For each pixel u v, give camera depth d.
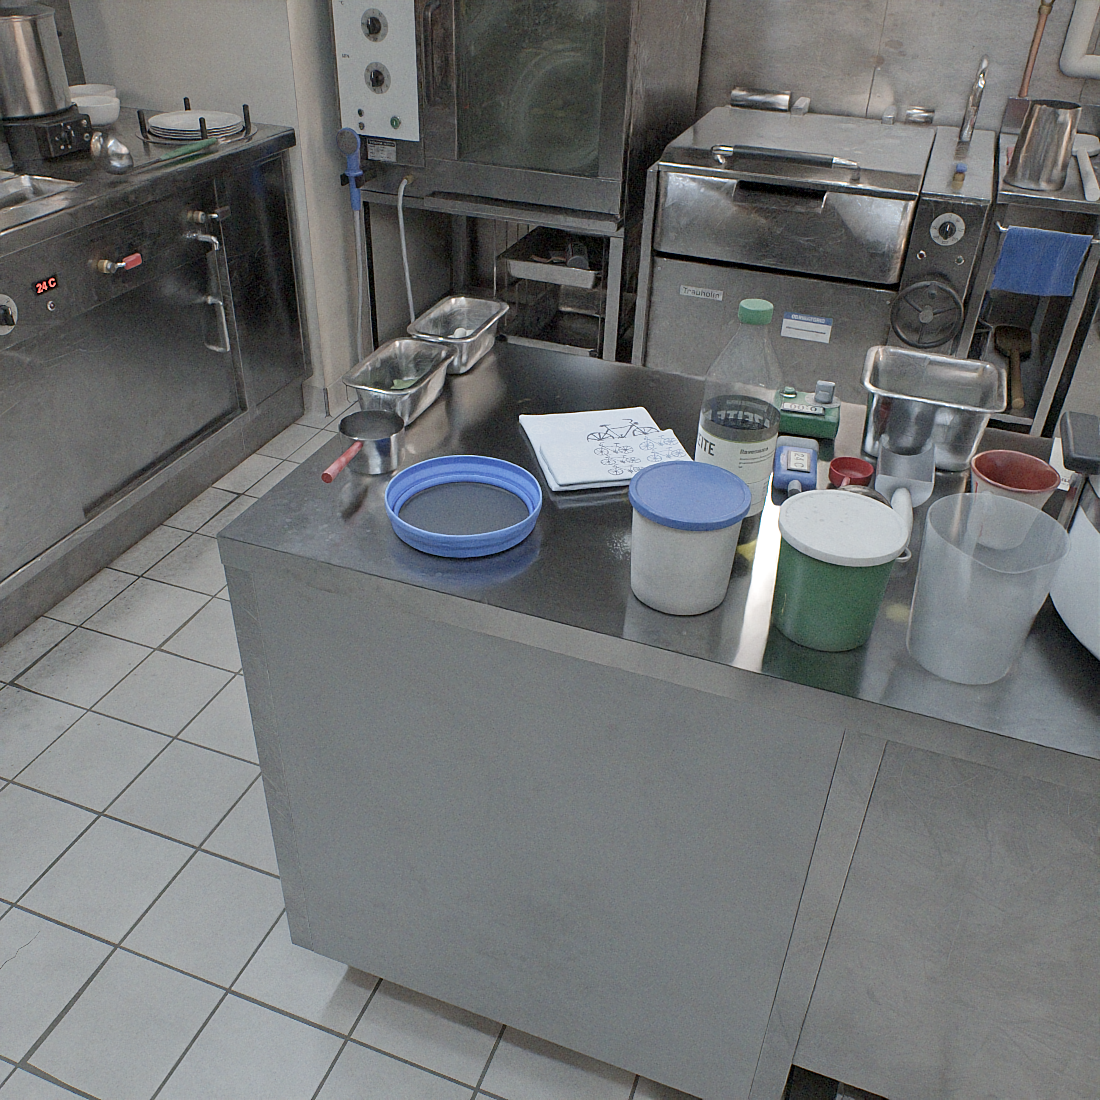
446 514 1.181
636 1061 1.395
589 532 1.169
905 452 1.315
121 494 2.572
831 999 1.185
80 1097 1.509
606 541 1.155
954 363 1.364
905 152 2.691
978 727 0.920
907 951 1.100
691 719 1.038
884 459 1.287
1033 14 2.906
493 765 1.182
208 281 2.720
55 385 2.299
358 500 1.212
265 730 1.303
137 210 2.377
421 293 3.796
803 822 1.056
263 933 1.747
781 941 1.164
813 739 0.995
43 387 2.236
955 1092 1.193
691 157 2.638
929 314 2.568
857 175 2.472
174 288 2.600
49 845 1.887
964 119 2.919
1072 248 2.456
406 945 1.449
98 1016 1.615
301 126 2.862
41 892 1.802
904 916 1.075
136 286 2.428
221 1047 1.579
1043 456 1.355
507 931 1.344
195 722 2.163
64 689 2.236
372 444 1.238
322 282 3.142
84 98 2.788
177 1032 1.597
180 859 1.869
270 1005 1.640
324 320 3.201
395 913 1.416
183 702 2.213
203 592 2.543
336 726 1.248
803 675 0.973
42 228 2.101
